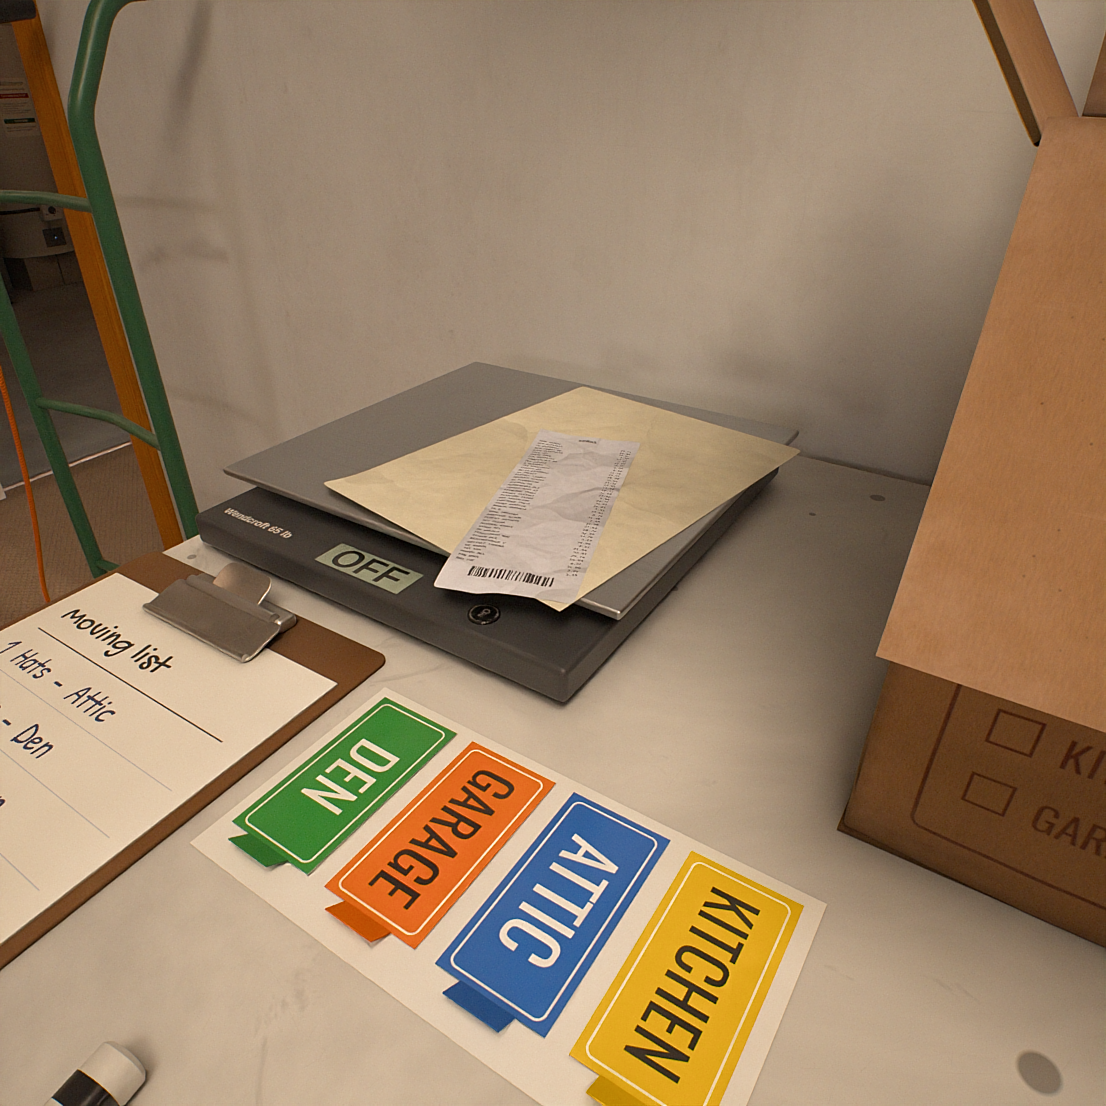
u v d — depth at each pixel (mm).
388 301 903
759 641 457
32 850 324
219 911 306
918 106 537
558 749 383
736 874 318
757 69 583
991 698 271
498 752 381
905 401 634
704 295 689
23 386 1102
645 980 280
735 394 715
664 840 333
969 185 541
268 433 1158
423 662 441
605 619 426
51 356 3461
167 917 303
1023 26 265
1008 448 192
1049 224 189
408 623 443
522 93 696
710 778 367
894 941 294
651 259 701
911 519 586
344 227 889
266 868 323
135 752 374
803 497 617
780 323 662
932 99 530
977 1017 269
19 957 287
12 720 393
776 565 530
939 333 596
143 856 327
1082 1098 245
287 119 863
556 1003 273
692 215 662
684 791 360
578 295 760
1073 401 185
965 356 593
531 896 310
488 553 446
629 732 393
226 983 281
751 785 363
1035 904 297
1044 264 189
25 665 431
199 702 406
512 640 410
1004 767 280
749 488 573
